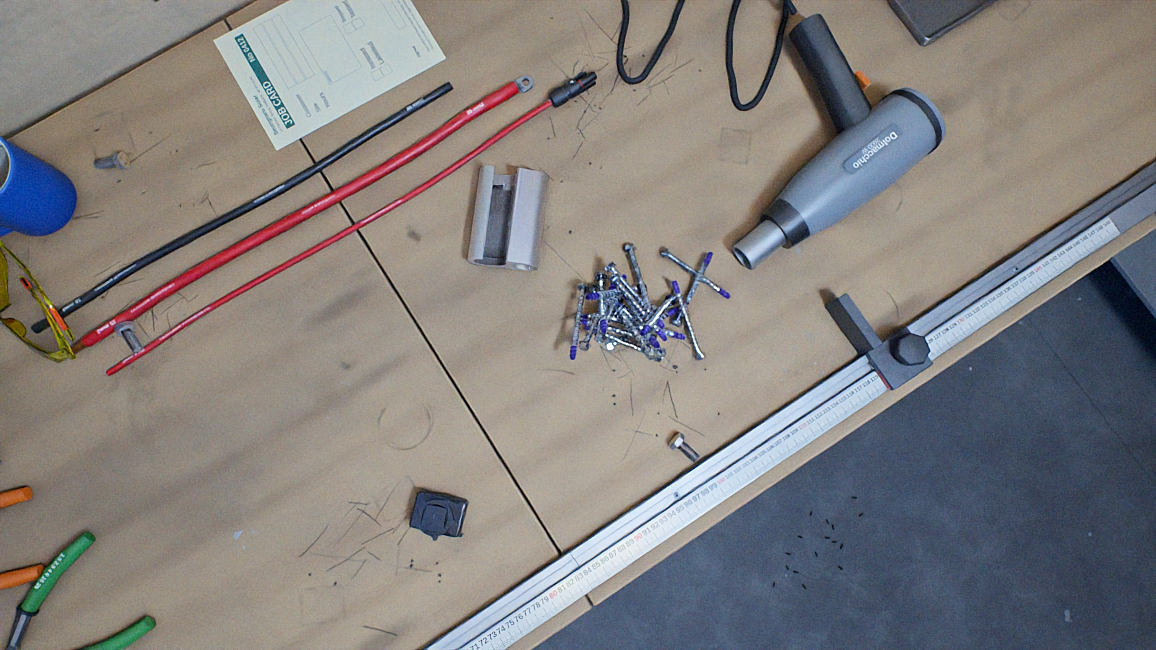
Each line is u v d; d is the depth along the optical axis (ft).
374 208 2.611
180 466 2.475
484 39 2.708
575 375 2.528
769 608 5.259
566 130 2.658
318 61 2.689
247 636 2.397
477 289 2.570
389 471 2.477
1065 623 5.259
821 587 5.282
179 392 2.511
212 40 2.700
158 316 2.549
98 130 2.646
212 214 2.604
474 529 2.451
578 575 2.389
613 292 2.439
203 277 2.570
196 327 2.544
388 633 2.401
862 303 2.572
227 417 2.500
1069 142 2.663
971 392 5.495
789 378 2.531
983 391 5.497
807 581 5.288
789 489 5.382
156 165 2.629
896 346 2.415
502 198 2.588
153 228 2.595
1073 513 5.371
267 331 2.544
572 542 2.446
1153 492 5.397
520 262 2.481
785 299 2.572
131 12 2.596
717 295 2.573
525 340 2.545
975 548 5.330
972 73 2.700
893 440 5.439
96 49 2.648
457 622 2.407
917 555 5.320
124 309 2.552
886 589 5.284
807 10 2.733
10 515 2.449
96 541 2.438
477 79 2.685
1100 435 5.455
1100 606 5.278
